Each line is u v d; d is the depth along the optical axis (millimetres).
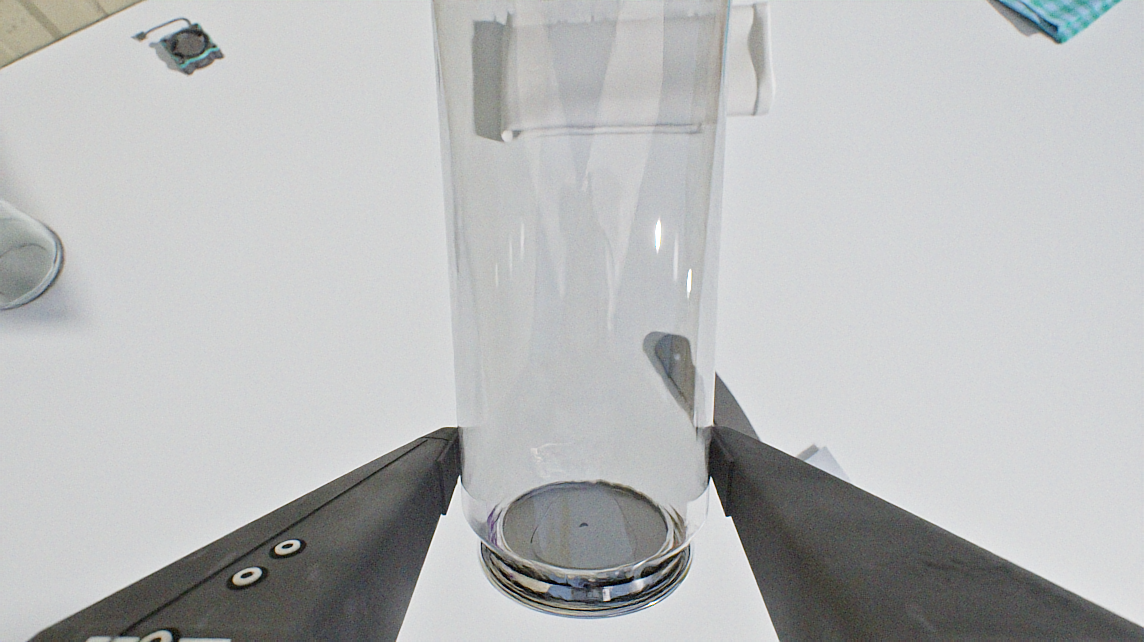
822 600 74
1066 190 497
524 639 349
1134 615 382
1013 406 426
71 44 465
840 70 522
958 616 66
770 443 401
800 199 472
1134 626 64
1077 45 557
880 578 74
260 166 442
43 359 381
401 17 501
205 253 414
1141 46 564
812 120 500
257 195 433
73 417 370
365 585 80
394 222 435
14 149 430
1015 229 479
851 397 418
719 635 358
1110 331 454
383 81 477
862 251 460
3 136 432
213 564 80
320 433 379
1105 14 575
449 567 359
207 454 369
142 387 380
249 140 448
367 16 499
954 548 81
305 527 90
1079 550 394
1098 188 501
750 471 110
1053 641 62
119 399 376
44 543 345
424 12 505
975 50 544
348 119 462
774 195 471
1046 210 488
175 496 359
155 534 351
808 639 79
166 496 359
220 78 465
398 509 98
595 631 353
